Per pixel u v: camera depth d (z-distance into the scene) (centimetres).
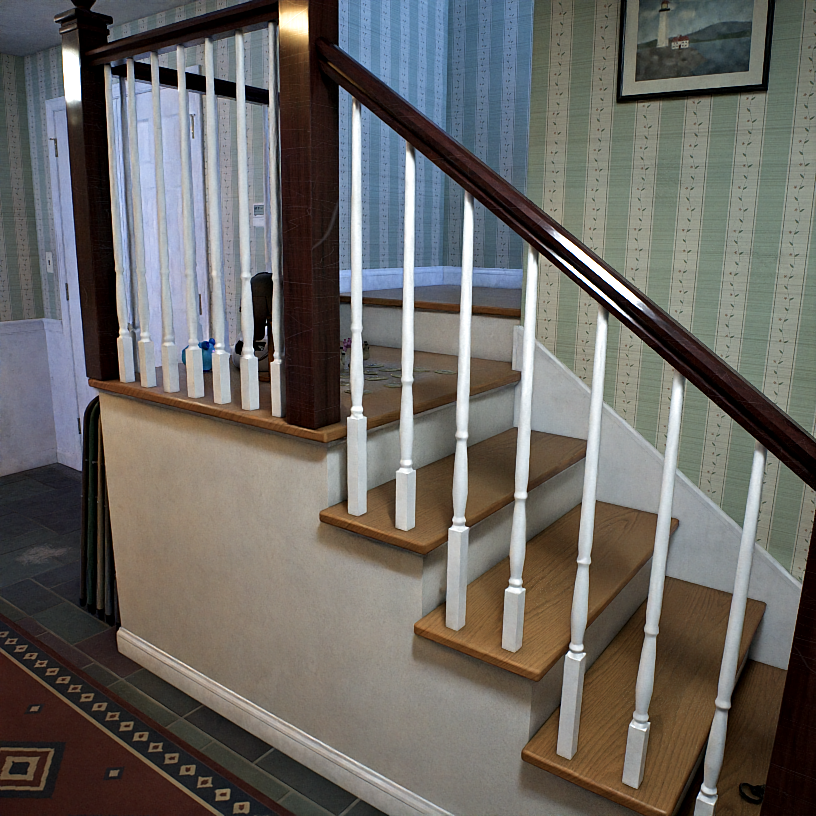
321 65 141.2
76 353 397.2
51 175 378.1
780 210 179.2
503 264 337.7
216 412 176.8
